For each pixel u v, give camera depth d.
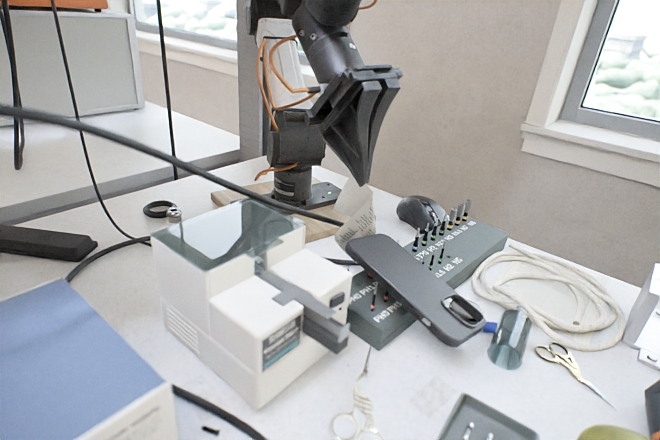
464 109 1.559
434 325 0.412
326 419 0.369
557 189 1.441
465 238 0.621
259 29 0.698
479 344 0.468
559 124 1.448
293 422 0.364
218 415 0.358
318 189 0.748
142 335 0.439
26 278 0.506
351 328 0.465
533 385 0.422
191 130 1.077
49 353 0.295
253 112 0.910
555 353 0.461
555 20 1.292
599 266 1.433
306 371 0.415
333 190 0.750
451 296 0.469
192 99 2.643
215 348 0.379
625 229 1.349
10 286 0.491
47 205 0.702
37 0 0.961
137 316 0.464
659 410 0.373
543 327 0.471
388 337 0.449
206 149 0.959
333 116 0.470
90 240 0.563
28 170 0.780
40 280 0.505
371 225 0.512
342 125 0.487
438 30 1.529
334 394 0.393
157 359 0.413
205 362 0.403
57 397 0.265
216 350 0.379
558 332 0.496
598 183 1.357
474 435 0.364
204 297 0.360
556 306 0.541
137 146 0.315
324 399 0.387
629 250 1.361
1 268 0.519
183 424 0.354
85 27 1.031
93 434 0.246
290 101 0.636
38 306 0.336
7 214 0.662
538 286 0.578
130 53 1.134
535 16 1.322
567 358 0.455
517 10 1.348
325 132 0.495
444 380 0.419
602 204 1.368
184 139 1.009
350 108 0.459
